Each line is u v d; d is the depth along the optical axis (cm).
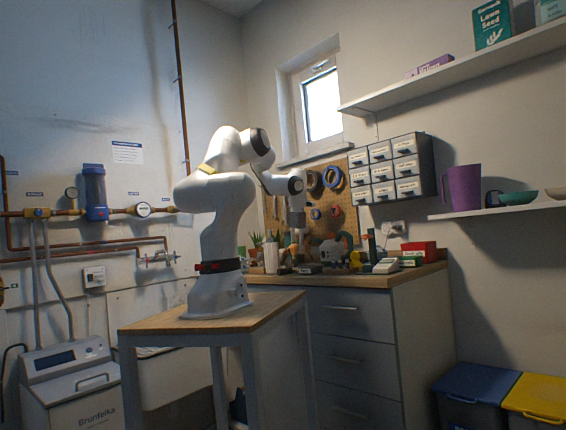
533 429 110.9
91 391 126.0
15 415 147.9
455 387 130.3
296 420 159.3
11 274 149.1
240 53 247.6
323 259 184.4
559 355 134.0
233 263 107.5
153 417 187.0
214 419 211.7
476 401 120.1
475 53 128.7
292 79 232.5
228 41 241.1
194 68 220.9
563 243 131.3
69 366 145.1
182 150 208.8
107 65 184.6
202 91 223.6
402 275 130.5
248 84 247.3
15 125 154.0
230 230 108.0
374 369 130.0
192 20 222.5
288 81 236.7
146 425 184.2
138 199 188.6
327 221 203.4
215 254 106.1
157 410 188.8
